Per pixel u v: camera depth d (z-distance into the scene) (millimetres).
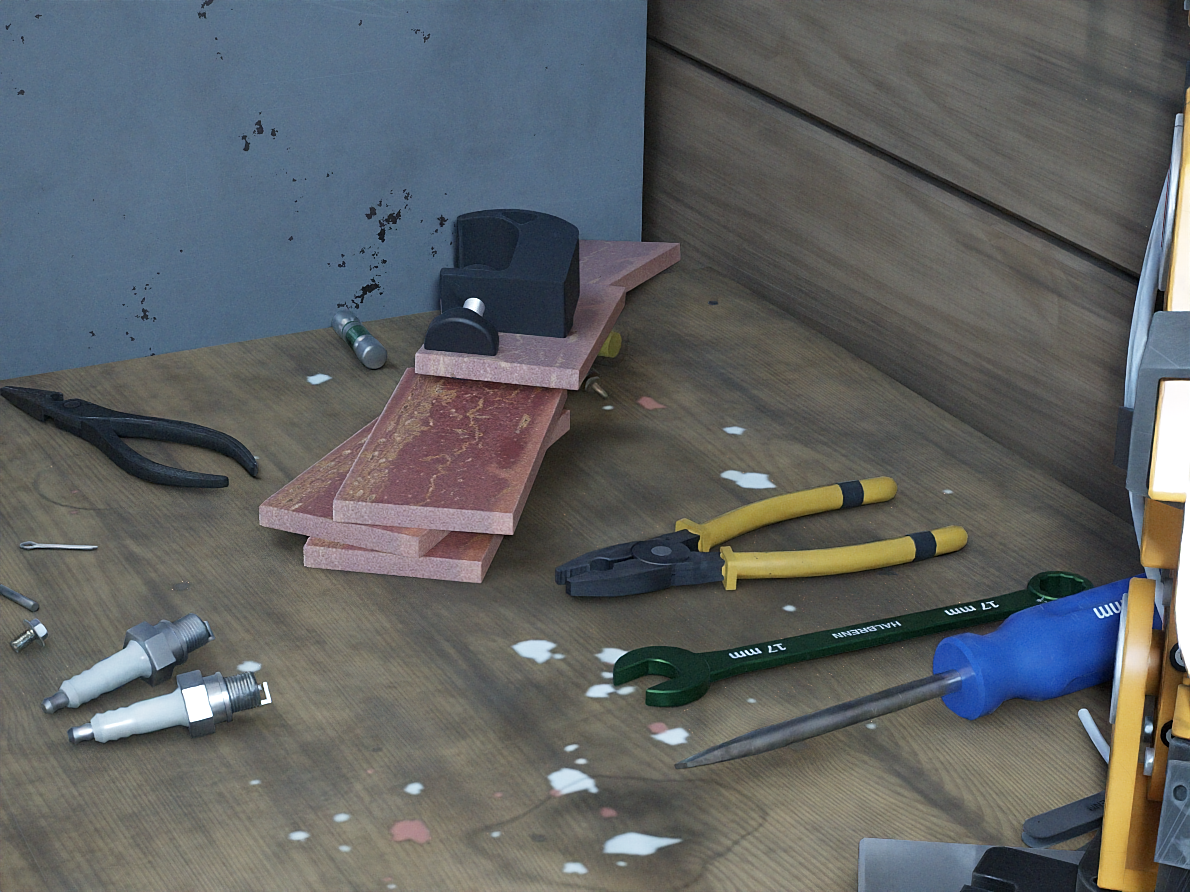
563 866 894
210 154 1383
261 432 1232
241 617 1058
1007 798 940
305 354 1324
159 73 1354
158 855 895
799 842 910
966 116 1235
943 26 1239
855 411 1268
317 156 1413
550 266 1235
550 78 1461
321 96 1401
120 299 1390
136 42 1342
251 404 1263
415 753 961
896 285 1314
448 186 1456
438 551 1095
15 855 893
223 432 1231
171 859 893
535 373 1197
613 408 1266
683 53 1476
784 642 1033
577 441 1229
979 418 1268
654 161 1521
